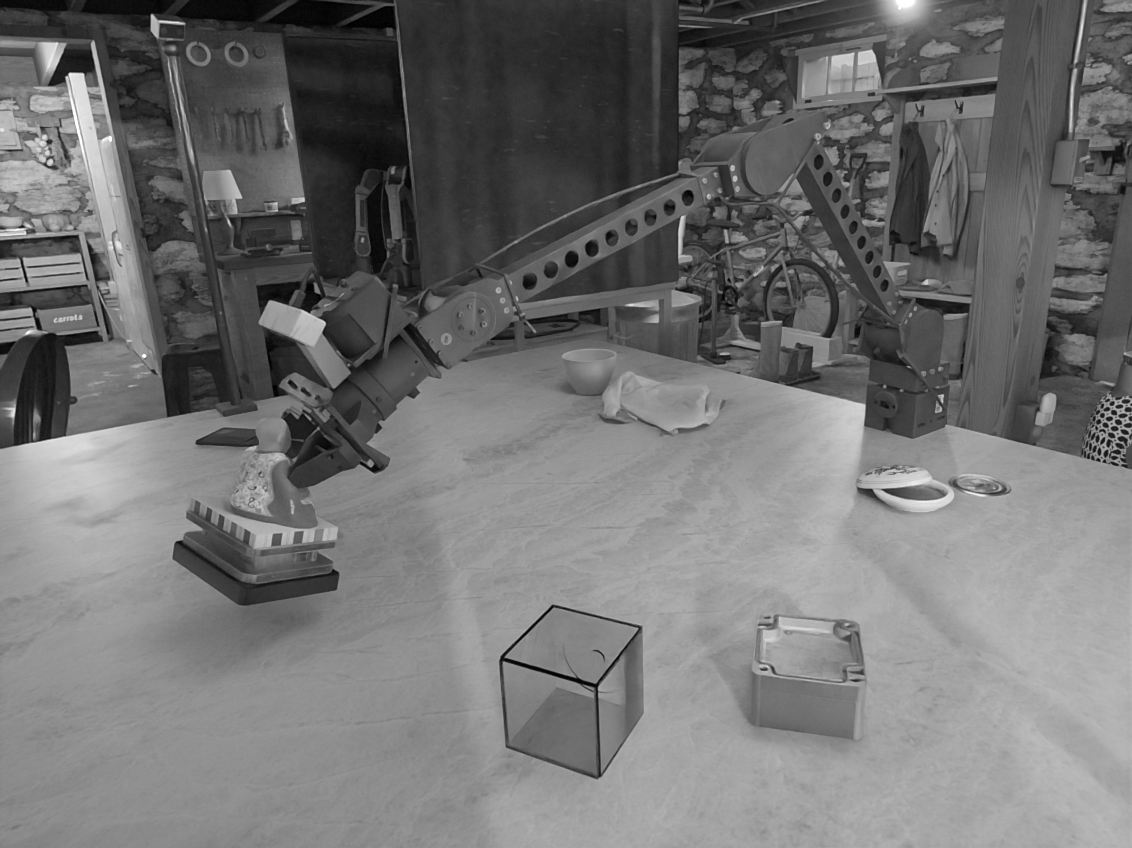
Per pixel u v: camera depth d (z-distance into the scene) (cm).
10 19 364.1
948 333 452.4
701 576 80.5
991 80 432.2
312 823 51.9
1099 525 87.5
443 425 132.0
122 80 393.8
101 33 383.0
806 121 91.1
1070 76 190.3
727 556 84.4
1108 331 430.5
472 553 87.5
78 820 53.0
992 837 48.6
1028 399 218.1
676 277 315.3
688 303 399.2
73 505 105.6
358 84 359.1
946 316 451.5
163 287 424.7
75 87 580.9
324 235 367.2
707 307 654.9
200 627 75.3
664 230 307.0
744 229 635.6
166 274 425.9
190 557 71.8
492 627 73.2
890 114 513.2
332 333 72.8
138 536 95.4
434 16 240.8
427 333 75.2
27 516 102.7
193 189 132.8
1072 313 447.9
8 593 83.3
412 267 393.6
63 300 692.0
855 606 74.0
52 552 92.2
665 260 310.8
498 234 269.2
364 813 52.6
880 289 108.6
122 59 391.1
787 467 107.7
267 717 62.3
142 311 492.2
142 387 523.0
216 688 66.2
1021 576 77.9
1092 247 431.2
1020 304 204.8
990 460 107.0
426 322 74.8
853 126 534.4
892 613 72.6
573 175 279.9
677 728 59.1
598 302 301.0
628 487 103.4
